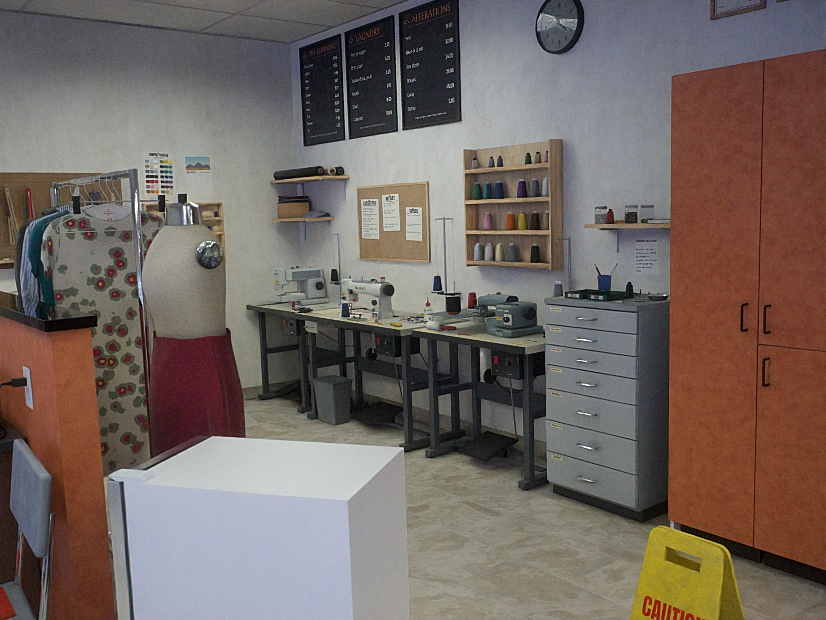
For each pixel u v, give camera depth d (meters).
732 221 3.080
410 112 5.288
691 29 3.658
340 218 6.082
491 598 2.998
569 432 3.887
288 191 6.493
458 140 4.960
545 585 3.086
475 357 4.877
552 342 3.913
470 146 4.881
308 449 2.015
